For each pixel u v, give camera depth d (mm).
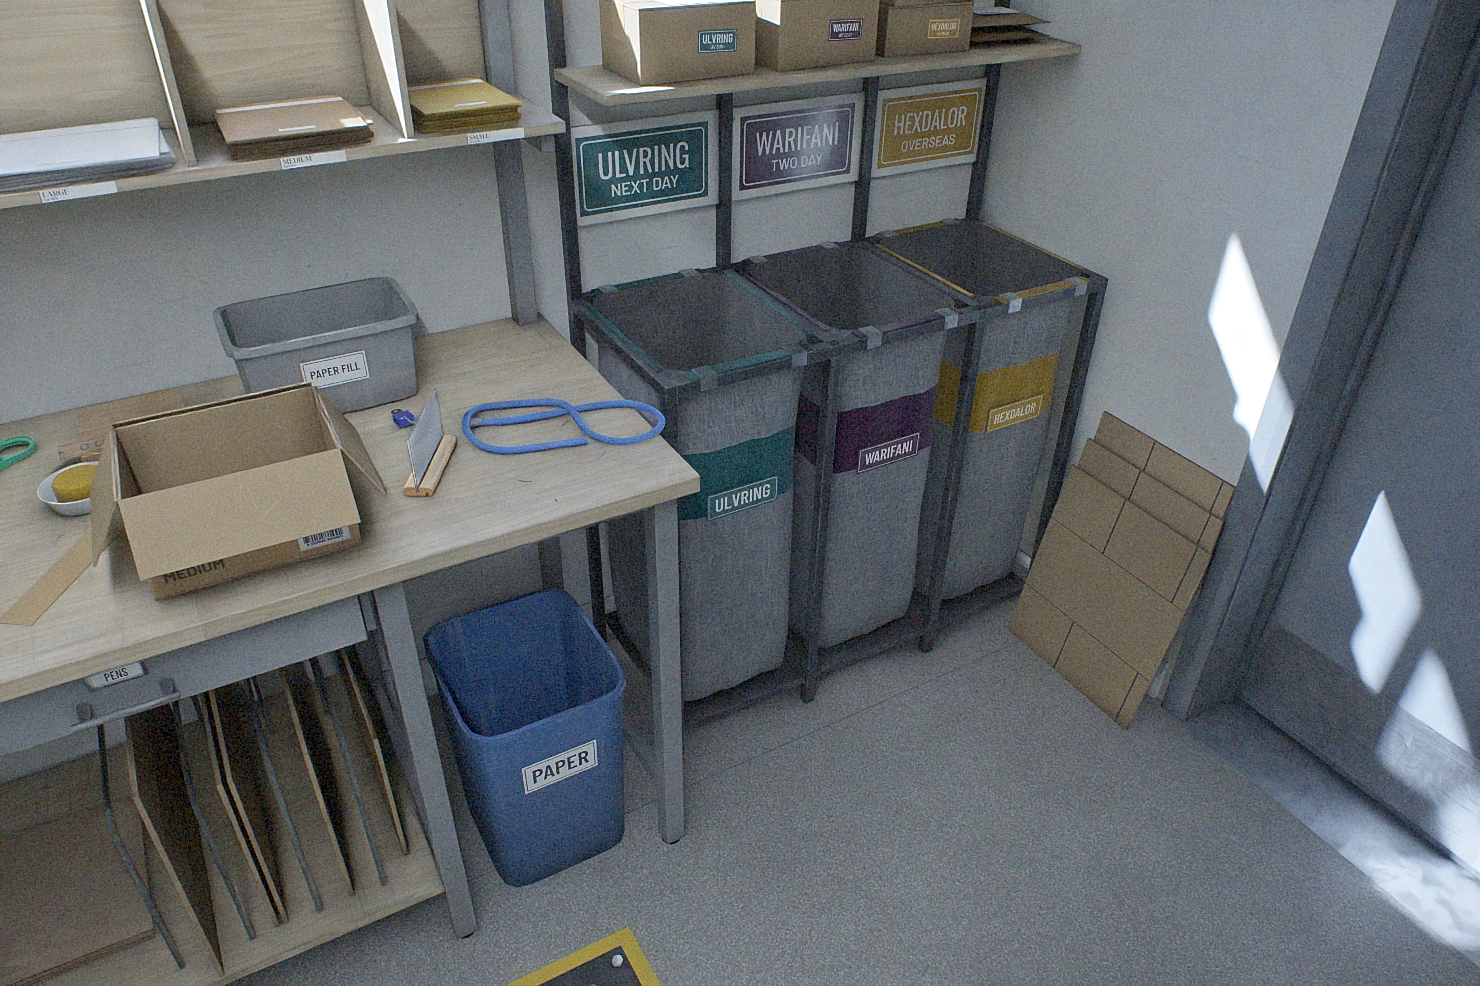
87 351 1675
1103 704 2388
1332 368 1892
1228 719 2371
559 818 1913
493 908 1937
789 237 2283
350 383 1663
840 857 2048
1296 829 2118
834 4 1800
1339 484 2052
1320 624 2175
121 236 1619
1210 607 2205
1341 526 2072
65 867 1766
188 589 1303
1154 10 1952
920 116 2265
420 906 1936
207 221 1672
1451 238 1744
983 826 2116
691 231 2149
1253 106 1831
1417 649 1997
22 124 1451
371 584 1354
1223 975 1846
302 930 1704
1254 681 2366
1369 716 2127
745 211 2191
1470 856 2006
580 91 1717
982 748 2293
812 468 2155
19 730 1235
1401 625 2013
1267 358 1945
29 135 1415
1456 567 1887
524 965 1842
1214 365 2053
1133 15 1996
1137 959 1871
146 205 1615
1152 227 2094
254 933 1688
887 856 2052
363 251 1826
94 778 1957
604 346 2025
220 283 1730
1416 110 1618
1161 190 2051
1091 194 2209
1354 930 1923
